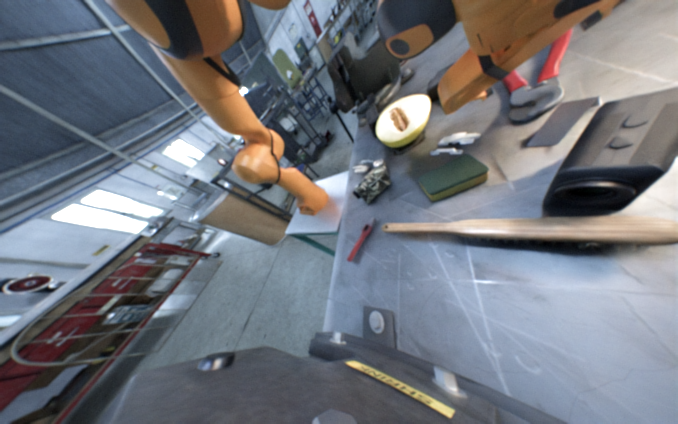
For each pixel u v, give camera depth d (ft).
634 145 0.666
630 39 1.120
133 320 8.618
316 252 5.641
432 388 0.449
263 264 7.308
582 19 0.914
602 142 0.706
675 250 0.686
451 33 2.331
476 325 0.773
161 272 10.012
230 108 1.470
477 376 0.720
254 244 9.026
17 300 12.960
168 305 10.636
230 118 1.512
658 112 0.690
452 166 1.121
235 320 6.265
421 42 0.803
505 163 1.062
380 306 1.003
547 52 1.352
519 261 0.806
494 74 0.994
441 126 1.538
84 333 8.537
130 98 16.452
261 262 7.506
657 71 0.979
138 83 16.947
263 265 7.260
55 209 14.277
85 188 14.973
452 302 0.841
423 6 0.699
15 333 7.042
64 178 13.947
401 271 1.032
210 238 14.433
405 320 0.905
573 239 0.701
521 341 0.707
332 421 0.166
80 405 9.195
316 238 6.081
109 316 8.490
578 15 0.891
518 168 1.012
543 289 0.741
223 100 1.422
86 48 14.866
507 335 0.726
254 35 30.332
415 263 1.011
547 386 0.653
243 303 6.553
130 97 16.482
